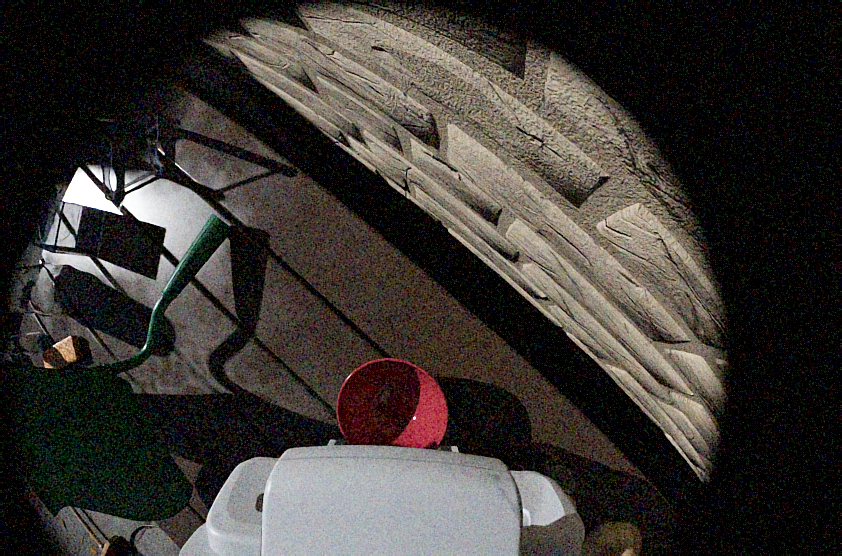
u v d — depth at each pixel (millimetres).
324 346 386
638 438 649
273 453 427
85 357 493
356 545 71
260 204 378
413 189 391
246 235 390
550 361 786
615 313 235
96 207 444
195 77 833
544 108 117
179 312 430
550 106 113
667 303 164
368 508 71
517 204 213
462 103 157
